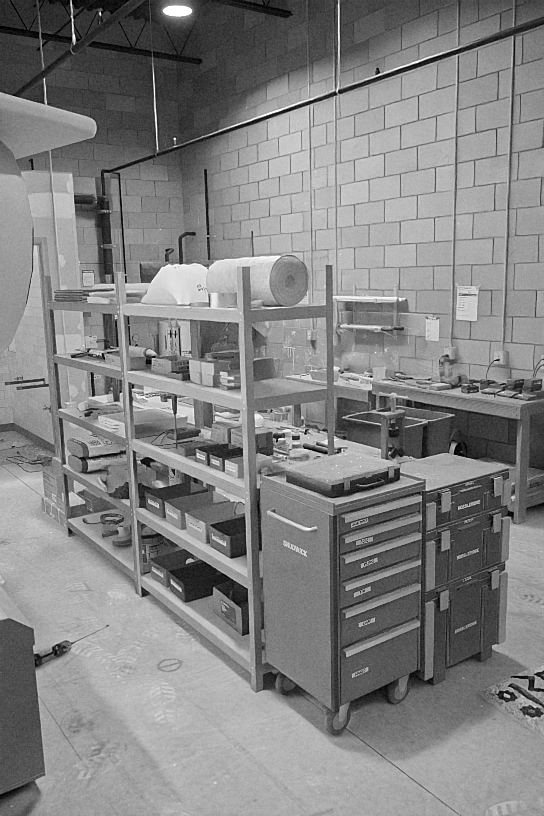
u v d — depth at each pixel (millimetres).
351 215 6846
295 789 2506
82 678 3243
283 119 7520
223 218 8742
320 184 7162
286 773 2588
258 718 2914
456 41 5598
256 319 2830
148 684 3180
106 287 4621
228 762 2655
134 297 4017
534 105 5117
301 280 3043
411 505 2777
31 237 164
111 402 5119
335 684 2666
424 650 3012
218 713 2955
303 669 2831
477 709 2931
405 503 2723
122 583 4244
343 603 2638
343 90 5125
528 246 5305
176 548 4425
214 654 3417
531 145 5179
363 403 7054
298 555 2756
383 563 2732
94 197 8558
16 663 2371
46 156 8434
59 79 8397
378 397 6040
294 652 2869
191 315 3143
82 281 8892
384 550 2693
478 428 5912
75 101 8537
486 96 5436
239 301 2800
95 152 8759
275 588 2925
